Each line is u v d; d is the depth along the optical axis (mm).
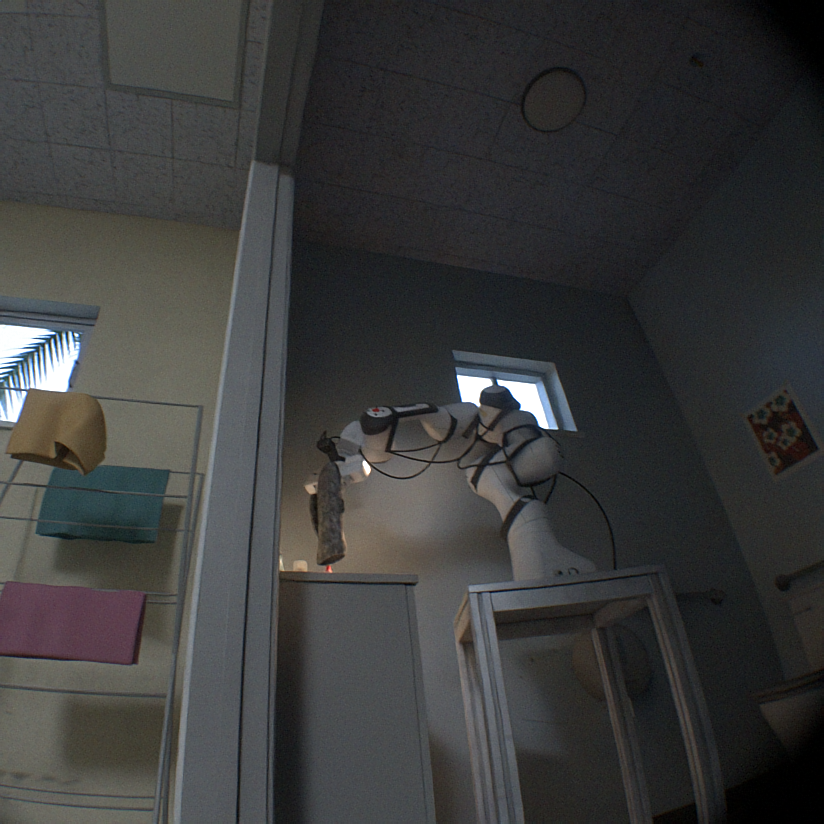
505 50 1987
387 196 2569
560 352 2750
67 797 1207
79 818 1184
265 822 643
